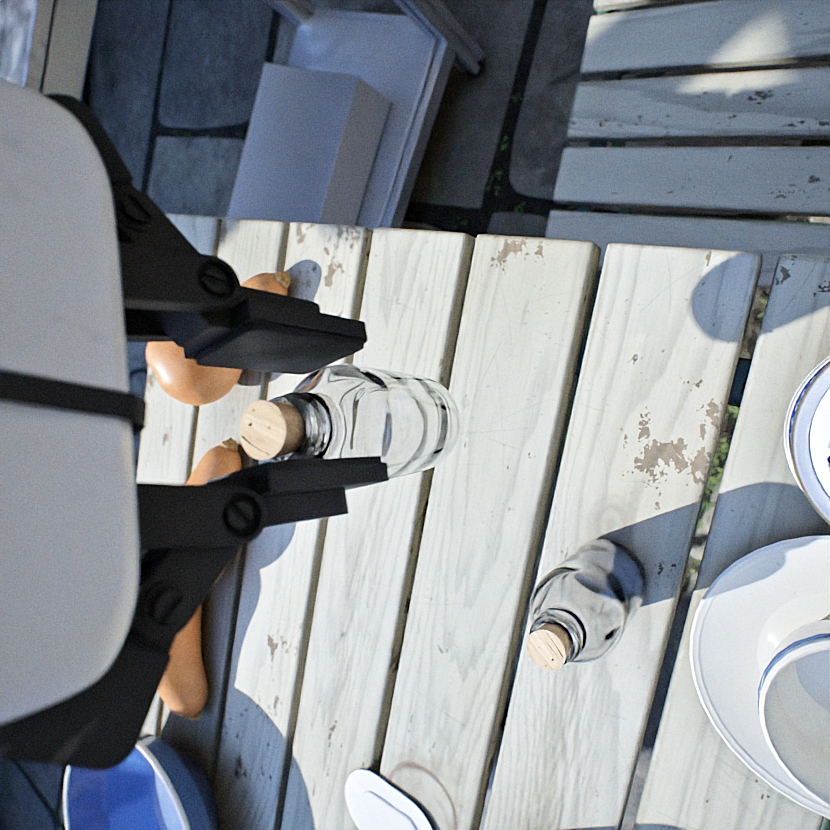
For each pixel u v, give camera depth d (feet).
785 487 0.821
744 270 0.842
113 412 0.287
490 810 1.092
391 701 1.258
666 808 0.920
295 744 1.369
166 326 0.441
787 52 1.512
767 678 0.681
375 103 3.288
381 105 3.332
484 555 1.084
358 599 1.253
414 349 1.156
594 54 1.781
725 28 1.588
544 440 1.014
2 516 0.244
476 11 3.622
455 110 3.722
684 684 0.901
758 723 0.821
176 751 1.502
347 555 1.266
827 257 0.790
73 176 0.304
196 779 1.463
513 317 1.039
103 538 0.273
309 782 1.348
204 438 1.522
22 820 7.381
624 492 0.942
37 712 0.294
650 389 0.916
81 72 1.883
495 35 3.557
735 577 0.816
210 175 5.048
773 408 0.827
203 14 5.039
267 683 1.416
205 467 1.360
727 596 0.826
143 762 1.643
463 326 1.095
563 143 3.346
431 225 3.847
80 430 0.276
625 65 1.732
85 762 0.305
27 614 0.244
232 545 0.382
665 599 0.913
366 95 3.210
